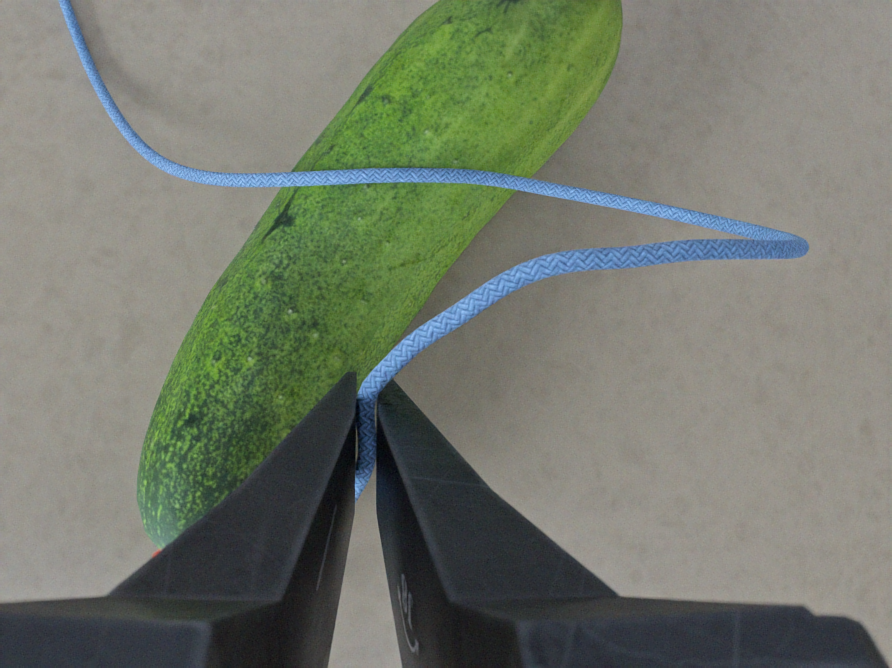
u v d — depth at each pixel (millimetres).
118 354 185
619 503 202
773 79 232
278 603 70
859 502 215
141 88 196
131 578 72
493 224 207
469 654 66
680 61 227
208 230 194
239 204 196
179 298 190
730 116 227
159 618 51
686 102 225
